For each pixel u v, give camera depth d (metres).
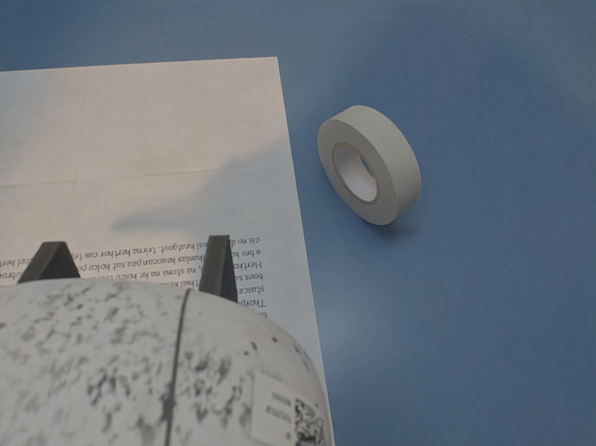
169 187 0.303
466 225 0.305
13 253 0.275
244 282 0.276
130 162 0.310
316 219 0.300
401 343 0.266
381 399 0.250
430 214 0.307
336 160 0.284
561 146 0.342
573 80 0.376
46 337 0.053
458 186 0.319
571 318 0.279
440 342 0.267
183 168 0.311
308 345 0.261
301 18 0.389
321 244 0.292
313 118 0.339
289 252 0.287
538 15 0.413
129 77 0.345
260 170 0.314
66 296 0.060
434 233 0.301
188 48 0.364
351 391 0.251
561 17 0.414
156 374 0.052
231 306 0.067
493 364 0.263
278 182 0.311
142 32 0.369
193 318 0.060
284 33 0.379
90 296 0.060
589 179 0.330
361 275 0.284
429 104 0.353
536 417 0.251
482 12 0.409
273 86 0.350
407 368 0.259
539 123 0.351
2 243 0.277
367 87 0.357
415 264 0.289
